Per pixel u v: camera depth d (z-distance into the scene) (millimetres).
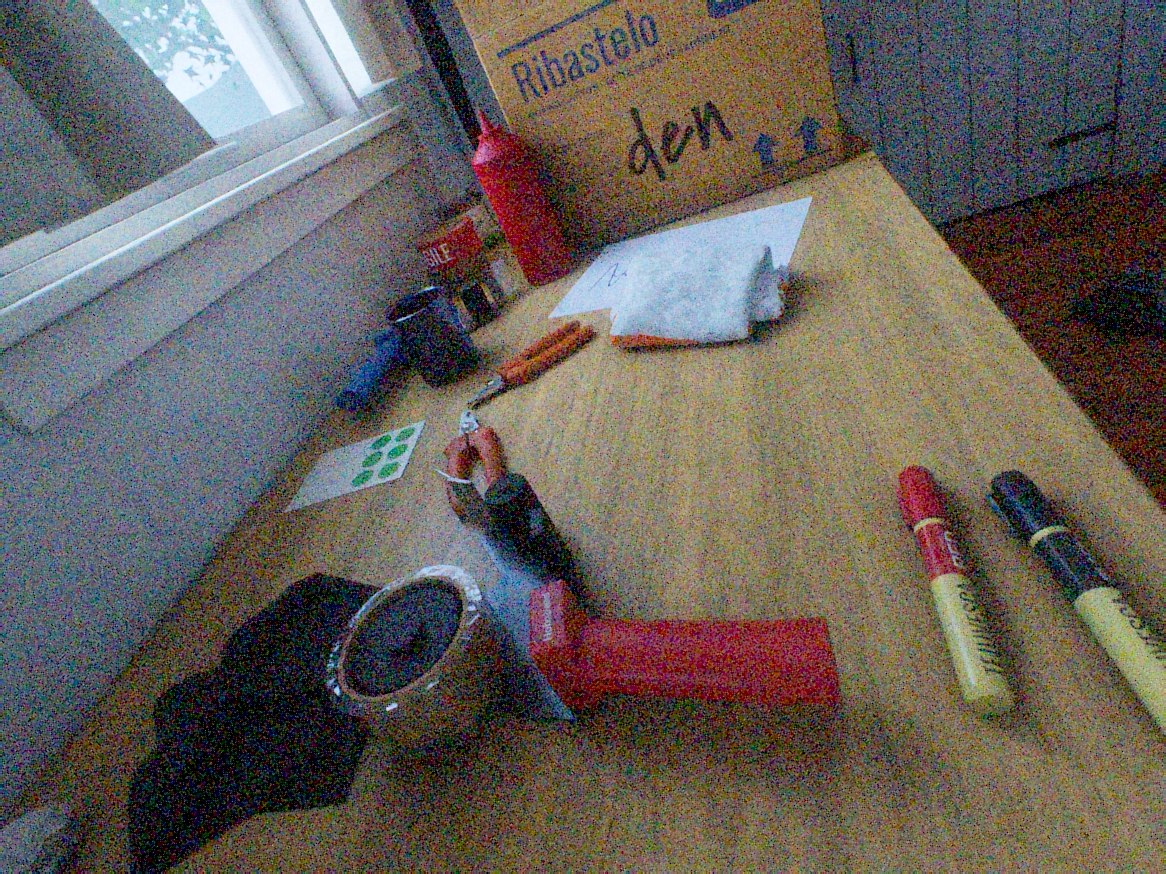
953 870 219
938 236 567
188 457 642
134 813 378
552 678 305
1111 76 1739
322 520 599
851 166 786
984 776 237
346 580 500
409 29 1333
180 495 626
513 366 676
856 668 288
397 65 985
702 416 490
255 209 781
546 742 320
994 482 321
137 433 599
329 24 922
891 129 1910
